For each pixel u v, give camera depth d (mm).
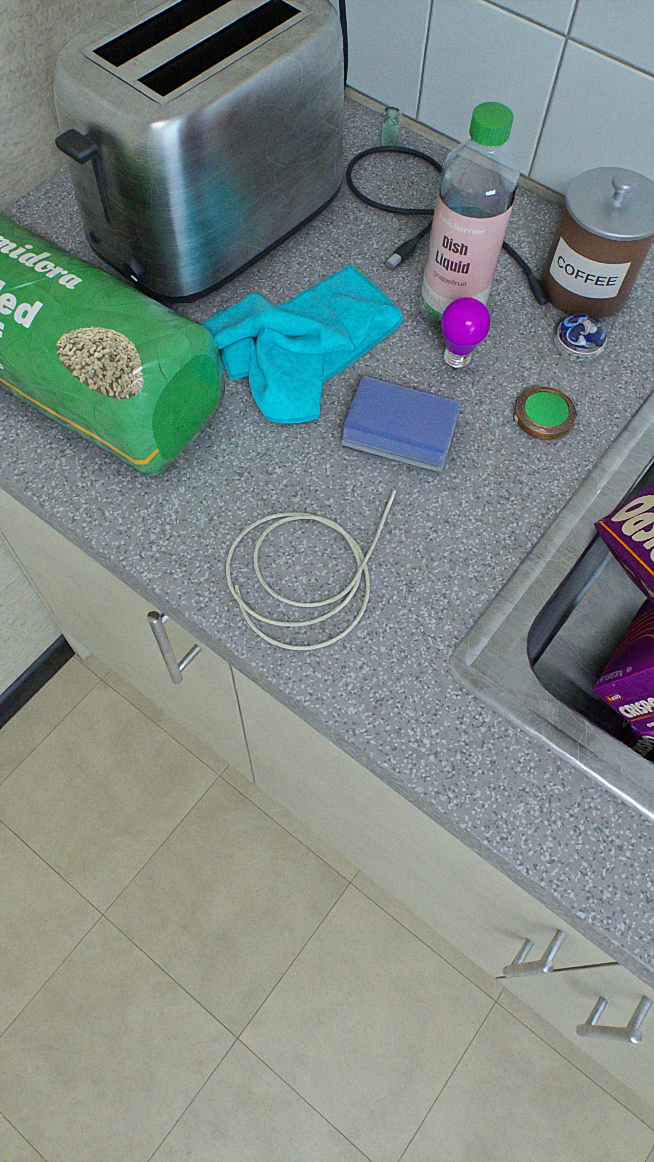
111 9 882
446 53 887
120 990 1374
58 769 1534
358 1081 1324
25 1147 1274
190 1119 1296
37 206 897
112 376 651
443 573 709
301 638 679
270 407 765
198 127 691
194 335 668
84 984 1376
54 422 770
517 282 865
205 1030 1351
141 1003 1366
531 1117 1308
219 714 1126
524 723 648
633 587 900
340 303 832
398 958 1406
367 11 911
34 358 675
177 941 1409
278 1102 1309
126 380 647
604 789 630
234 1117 1298
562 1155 1287
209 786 1527
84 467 748
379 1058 1339
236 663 692
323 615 686
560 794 628
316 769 987
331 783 990
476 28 847
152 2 746
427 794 625
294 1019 1361
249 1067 1329
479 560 716
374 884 1458
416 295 853
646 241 766
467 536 726
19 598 1386
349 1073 1329
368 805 949
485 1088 1324
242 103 709
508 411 789
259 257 856
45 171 933
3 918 1418
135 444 682
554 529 727
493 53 854
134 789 1521
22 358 683
